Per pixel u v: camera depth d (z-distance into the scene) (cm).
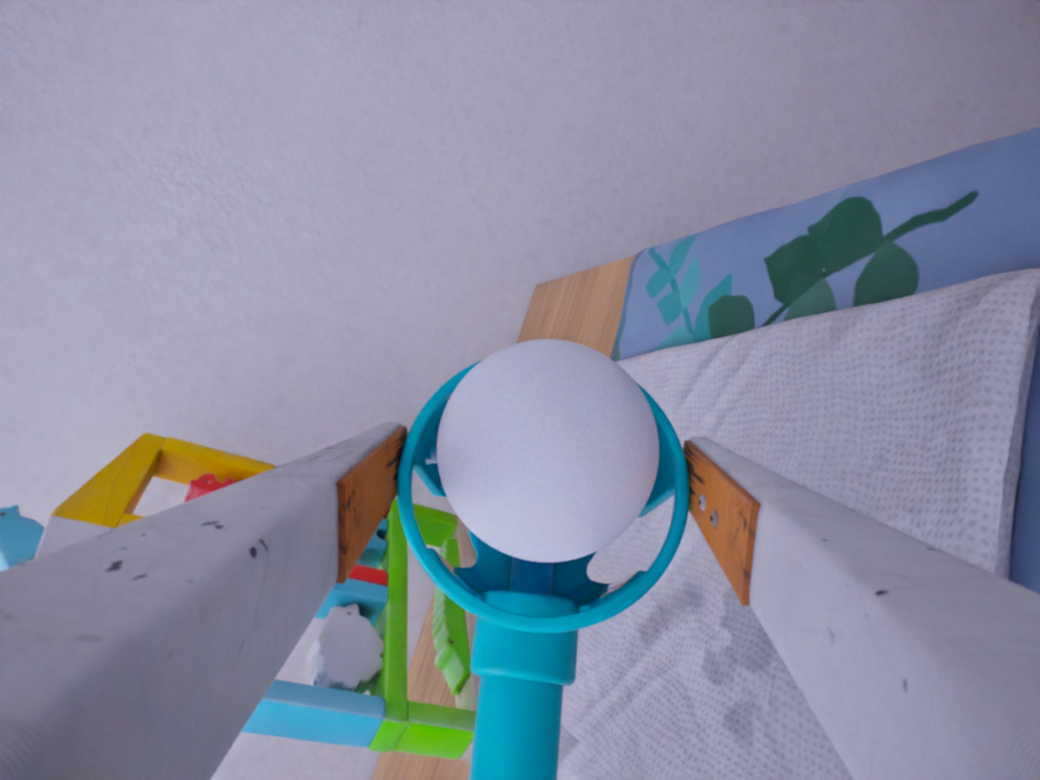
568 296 37.6
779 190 51.0
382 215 40.4
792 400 18.2
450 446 10.9
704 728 17.3
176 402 36.8
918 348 14.9
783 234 21.4
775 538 8.1
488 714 12.1
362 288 40.1
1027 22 60.2
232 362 37.7
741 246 23.2
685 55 47.6
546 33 43.7
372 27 39.8
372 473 10.3
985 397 12.7
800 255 20.3
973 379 13.1
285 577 7.1
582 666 23.2
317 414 39.4
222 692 5.7
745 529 8.9
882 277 17.3
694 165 48.2
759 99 50.0
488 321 43.0
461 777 30.1
